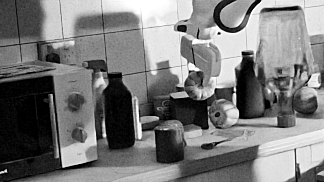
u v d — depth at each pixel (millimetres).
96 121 2412
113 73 2255
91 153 2088
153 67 2692
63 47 2466
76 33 2519
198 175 2099
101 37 2570
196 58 2283
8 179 1966
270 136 2285
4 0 2376
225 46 2852
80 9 2518
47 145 2015
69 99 2025
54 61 2424
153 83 2699
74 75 2037
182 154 2087
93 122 2082
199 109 2438
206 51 2225
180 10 2729
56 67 2139
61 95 2022
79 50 2531
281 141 2237
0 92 1931
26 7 2417
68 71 2051
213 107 2424
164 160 2073
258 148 2193
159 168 2025
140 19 2644
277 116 2404
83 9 2524
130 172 2007
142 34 2655
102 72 2586
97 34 2561
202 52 2247
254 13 2910
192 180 2089
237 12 2094
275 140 2231
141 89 2675
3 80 1966
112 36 2592
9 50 2401
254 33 2920
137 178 1983
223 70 2858
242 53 2539
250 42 2914
